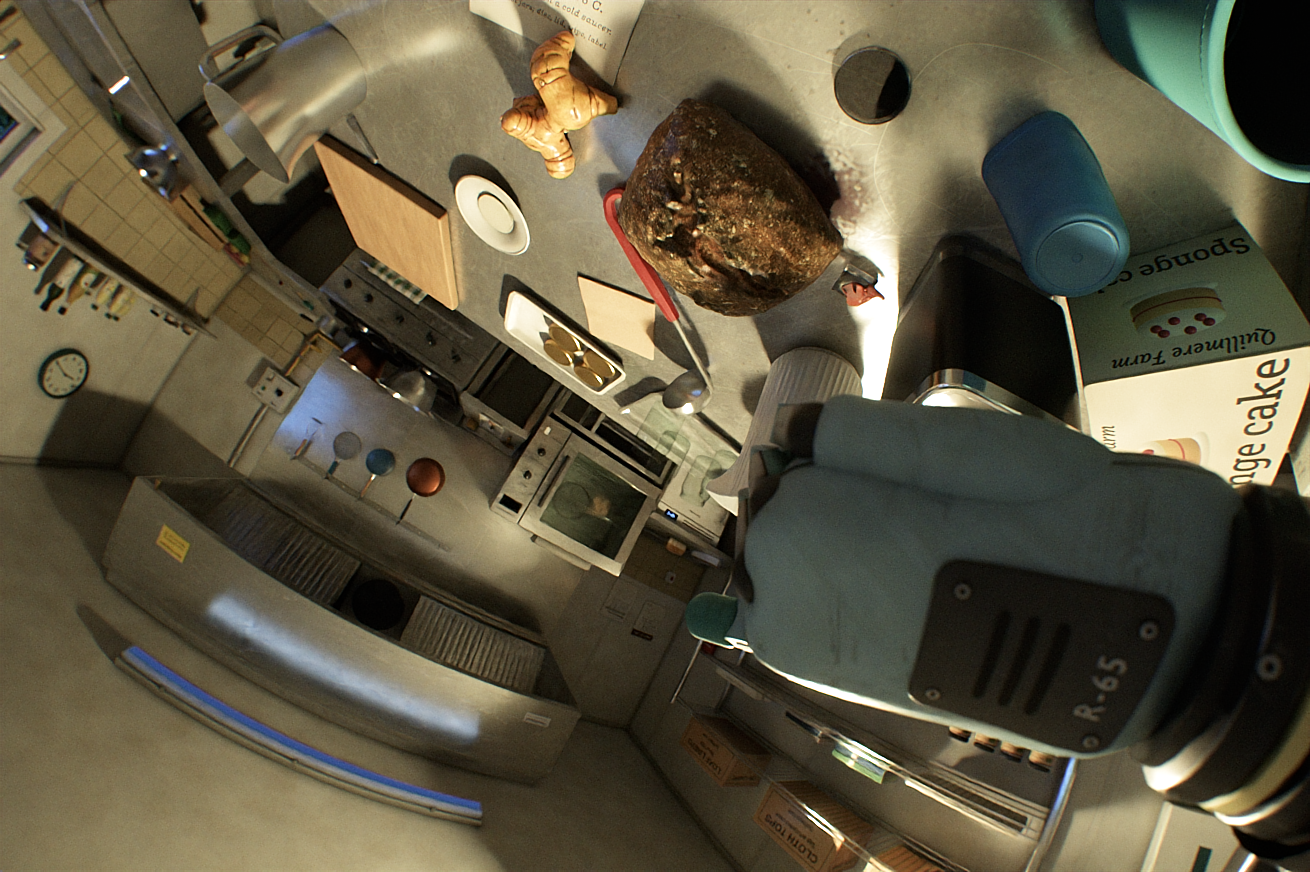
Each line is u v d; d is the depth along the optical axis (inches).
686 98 7.01
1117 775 20.28
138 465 42.57
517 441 77.97
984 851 27.05
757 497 3.31
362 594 68.01
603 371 24.82
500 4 6.12
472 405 65.77
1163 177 3.10
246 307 58.12
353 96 9.24
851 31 4.75
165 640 26.27
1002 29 3.19
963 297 6.54
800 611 2.89
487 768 52.05
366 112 10.95
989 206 6.44
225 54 20.70
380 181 14.50
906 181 7.18
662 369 22.23
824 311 12.59
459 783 45.85
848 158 7.46
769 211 7.74
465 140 11.51
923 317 7.82
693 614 5.41
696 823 63.63
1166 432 4.50
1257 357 2.13
